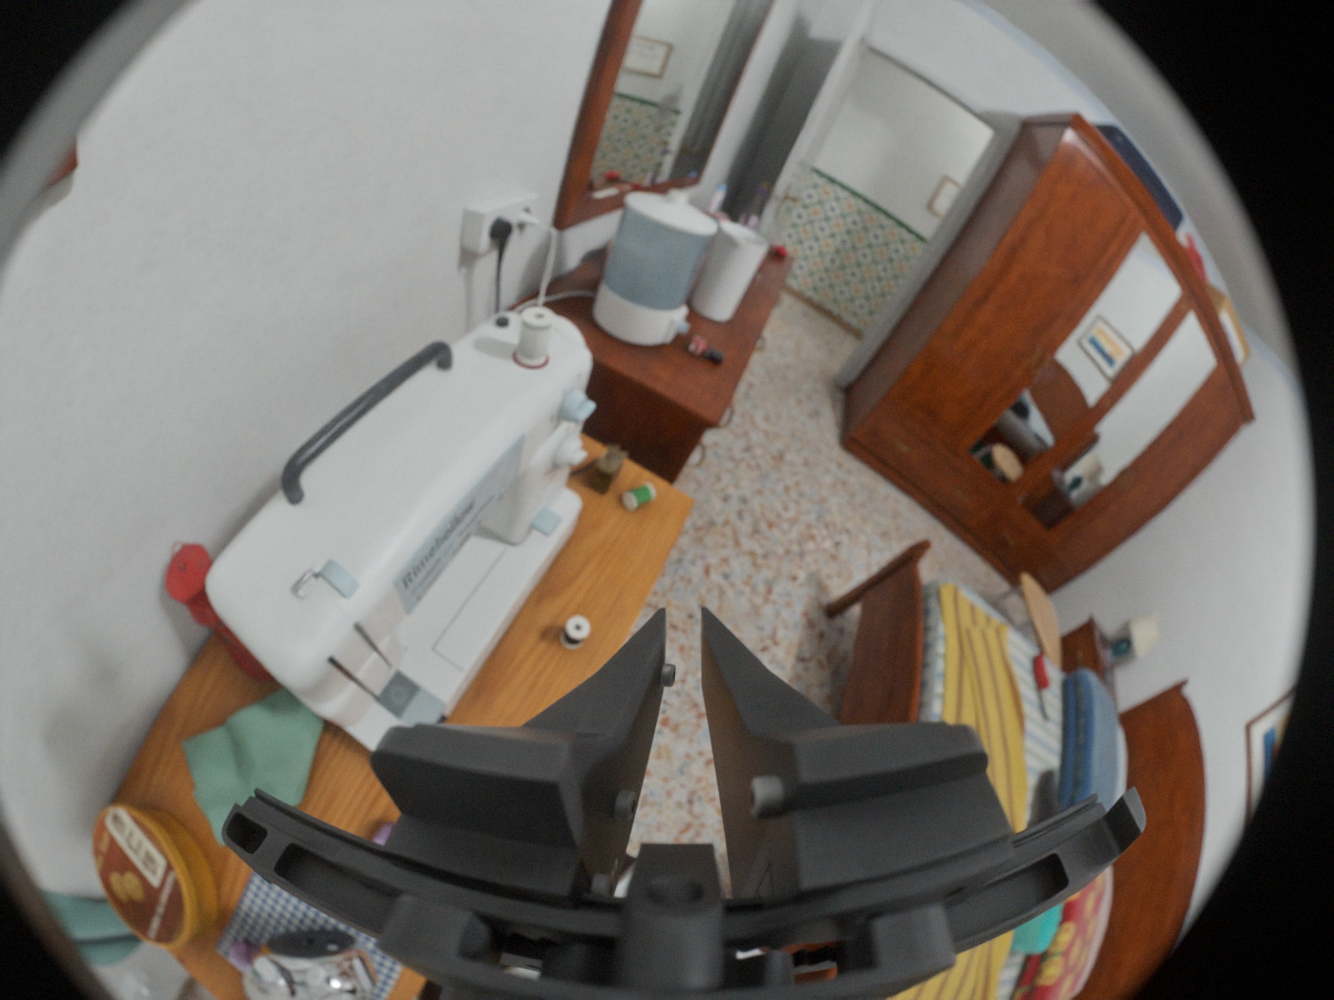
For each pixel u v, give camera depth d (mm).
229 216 213
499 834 51
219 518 380
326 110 219
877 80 1608
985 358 1452
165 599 324
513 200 533
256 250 263
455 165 419
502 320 377
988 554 2091
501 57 325
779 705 71
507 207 520
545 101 452
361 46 187
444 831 52
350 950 222
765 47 885
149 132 89
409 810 54
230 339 293
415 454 285
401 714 387
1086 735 759
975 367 1511
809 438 2177
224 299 261
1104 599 1481
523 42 326
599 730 69
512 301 779
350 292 414
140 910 130
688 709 1283
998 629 1029
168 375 240
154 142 99
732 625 1478
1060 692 998
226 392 320
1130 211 498
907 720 845
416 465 281
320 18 130
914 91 1520
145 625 298
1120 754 794
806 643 1510
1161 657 871
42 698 136
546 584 581
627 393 758
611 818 69
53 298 90
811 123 1079
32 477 121
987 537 2035
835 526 1877
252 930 228
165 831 221
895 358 1925
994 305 1270
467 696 478
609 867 69
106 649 238
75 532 181
